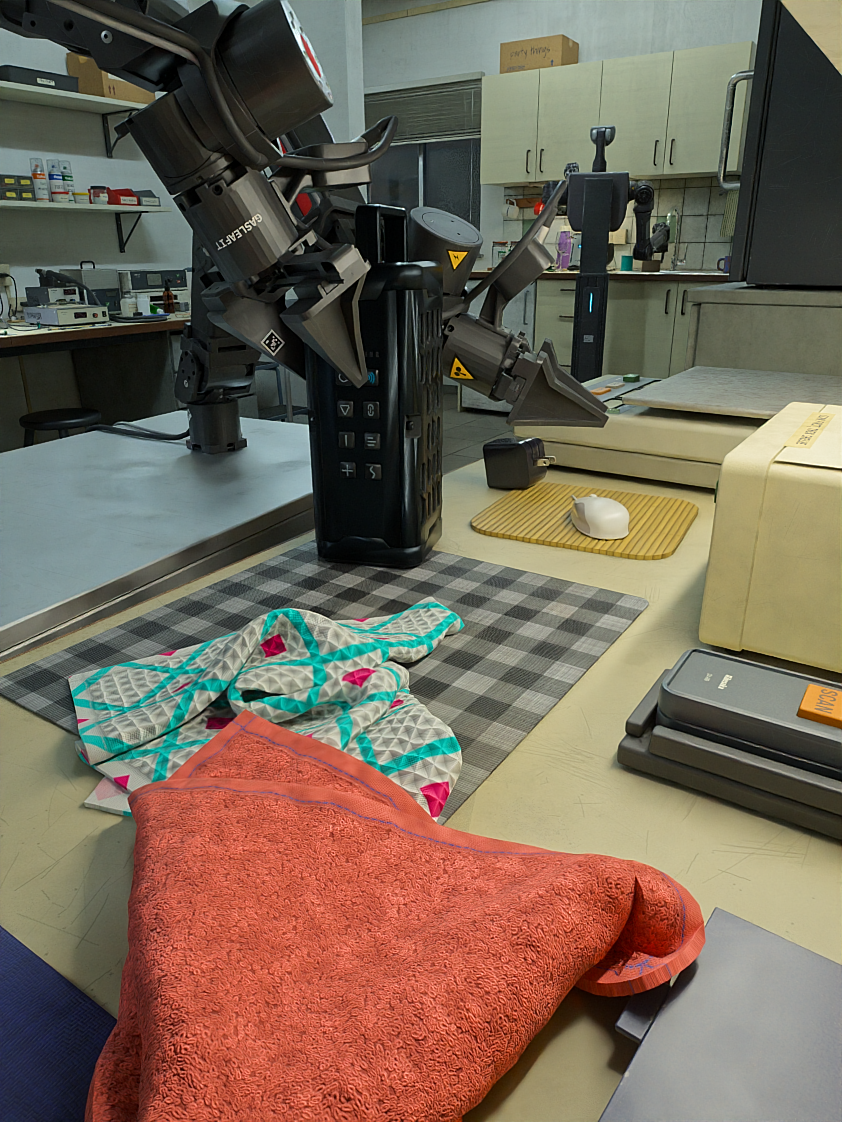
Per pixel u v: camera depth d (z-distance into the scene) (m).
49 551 0.634
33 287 3.130
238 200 0.470
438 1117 0.205
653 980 0.239
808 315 1.009
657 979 0.239
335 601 0.553
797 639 0.446
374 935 0.257
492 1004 0.227
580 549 0.647
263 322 0.568
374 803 0.305
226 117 0.430
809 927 0.287
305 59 0.424
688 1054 0.227
